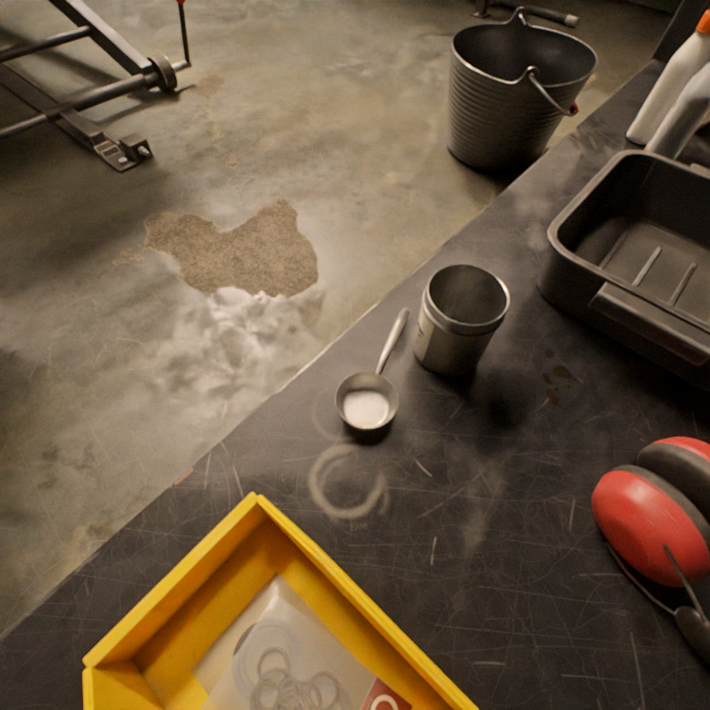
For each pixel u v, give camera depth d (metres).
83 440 0.620
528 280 0.558
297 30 1.498
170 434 0.629
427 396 0.455
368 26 1.537
